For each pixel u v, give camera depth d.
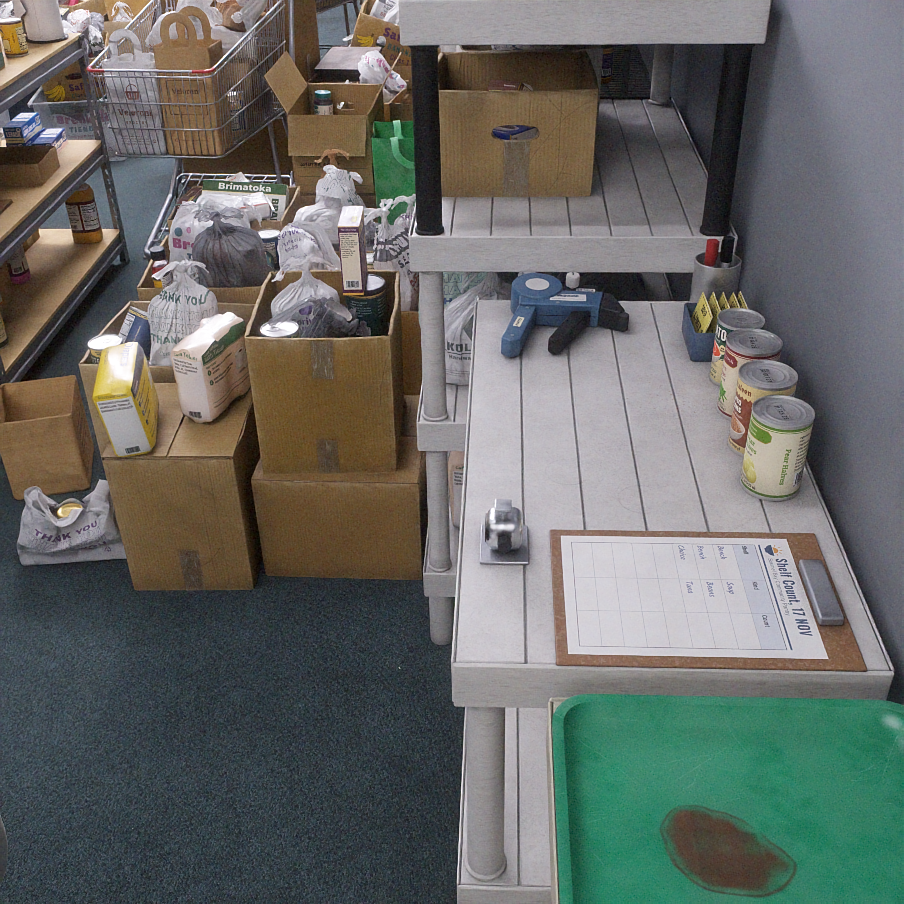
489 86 2.092
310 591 2.572
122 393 2.262
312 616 2.498
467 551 1.245
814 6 1.455
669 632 1.119
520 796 1.421
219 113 3.629
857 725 1.005
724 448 1.421
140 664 2.373
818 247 1.423
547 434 1.457
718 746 0.991
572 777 0.955
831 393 1.360
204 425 2.470
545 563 1.225
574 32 1.642
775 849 0.898
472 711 1.156
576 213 1.936
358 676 2.333
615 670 1.085
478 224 1.897
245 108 3.826
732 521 1.286
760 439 1.284
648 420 1.483
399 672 2.341
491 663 1.091
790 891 0.864
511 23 1.639
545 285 1.740
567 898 0.842
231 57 3.627
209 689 2.306
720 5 1.612
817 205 1.430
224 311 2.979
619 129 2.362
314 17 4.899
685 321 1.670
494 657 1.099
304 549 2.565
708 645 1.102
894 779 0.957
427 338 1.973
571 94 1.898
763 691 1.093
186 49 3.493
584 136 1.942
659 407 1.512
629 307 1.786
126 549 2.511
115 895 1.891
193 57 3.504
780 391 1.337
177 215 3.112
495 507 1.214
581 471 1.382
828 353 1.374
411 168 3.575
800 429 1.261
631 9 1.620
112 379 2.290
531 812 1.399
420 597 2.548
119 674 2.348
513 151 1.958
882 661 1.086
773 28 1.677
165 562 2.533
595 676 1.091
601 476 1.370
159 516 2.454
